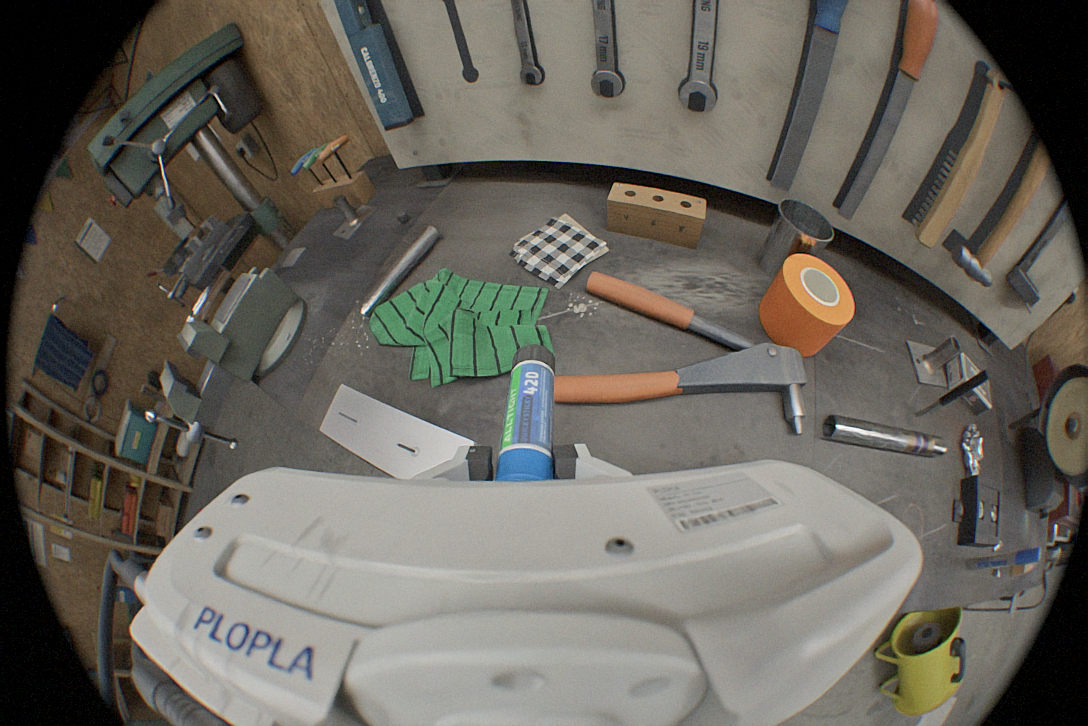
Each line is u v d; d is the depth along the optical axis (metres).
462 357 0.294
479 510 0.073
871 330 0.274
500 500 0.078
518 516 0.071
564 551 0.060
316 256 0.483
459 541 0.061
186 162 0.667
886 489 0.201
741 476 0.085
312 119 0.539
